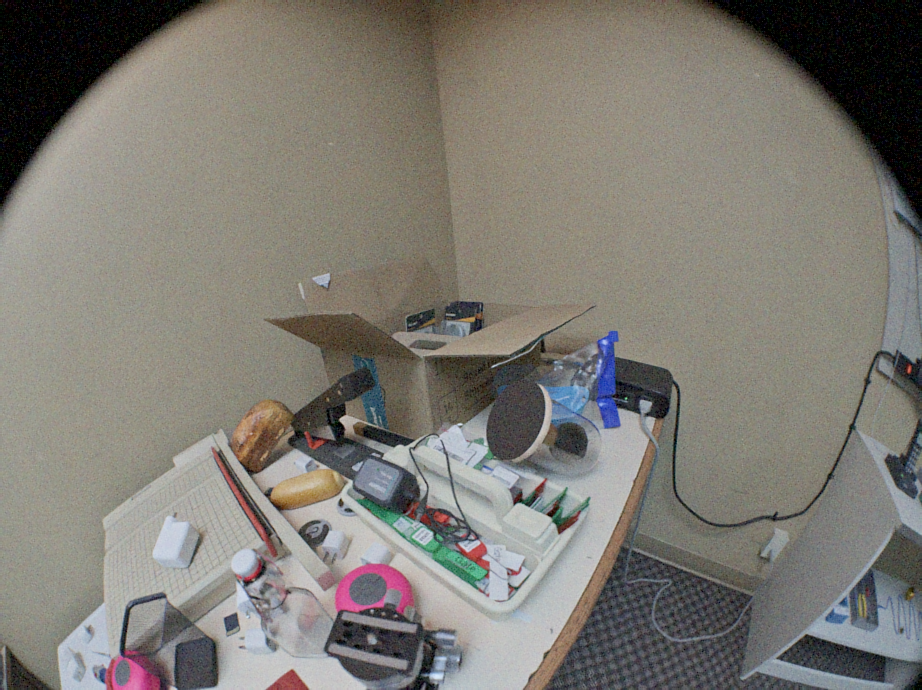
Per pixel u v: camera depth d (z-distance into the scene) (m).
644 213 0.606
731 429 0.736
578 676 0.809
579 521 0.347
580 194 0.680
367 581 0.311
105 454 0.391
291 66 0.299
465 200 0.894
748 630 0.742
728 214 0.454
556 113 0.544
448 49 0.493
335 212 0.650
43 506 0.248
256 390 0.672
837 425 0.457
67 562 0.301
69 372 0.279
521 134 0.646
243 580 0.209
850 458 0.421
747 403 0.668
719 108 0.254
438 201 0.887
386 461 0.401
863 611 0.298
